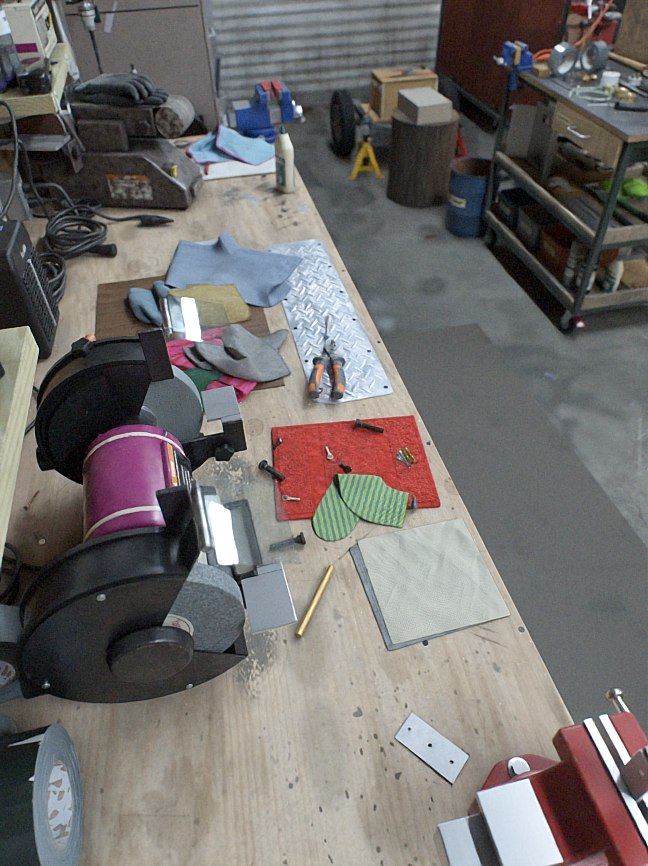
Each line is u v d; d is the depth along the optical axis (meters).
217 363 1.107
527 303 2.852
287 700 0.726
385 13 4.674
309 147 4.330
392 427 1.048
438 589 0.825
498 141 2.897
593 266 2.373
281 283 1.389
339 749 0.686
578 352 2.578
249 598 0.671
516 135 2.847
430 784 0.659
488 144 4.295
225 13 4.443
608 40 3.129
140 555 0.564
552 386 2.426
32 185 1.449
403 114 3.413
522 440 2.212
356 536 0.893
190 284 1.352
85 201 1.663
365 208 3.609
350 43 4.759
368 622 0.796
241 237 1.565
